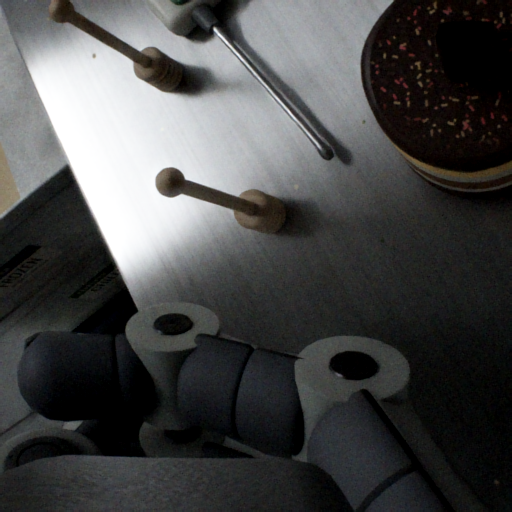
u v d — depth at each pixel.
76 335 0.138
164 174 0.250
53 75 0.420
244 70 0.363
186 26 0.368
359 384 0.120
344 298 0.332
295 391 0.123
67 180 0.735
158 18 0.373
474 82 0.239
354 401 0.114
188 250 0.369
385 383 0.120
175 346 0.134
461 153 0.240
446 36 0.227
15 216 0.752
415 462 0.098
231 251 0.359
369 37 0.258
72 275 1.013
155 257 0.378
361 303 0.328
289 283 0.344
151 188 0.382
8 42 0.764
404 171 0.323
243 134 0.361
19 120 0.744
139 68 0.361
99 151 0.399
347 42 0.340
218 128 0.367
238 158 0.361
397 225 0.323
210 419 0.132
